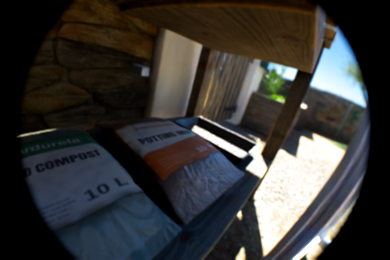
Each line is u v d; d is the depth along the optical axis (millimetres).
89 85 597
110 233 196
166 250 261
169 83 861
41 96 472
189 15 314
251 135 1887
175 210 291
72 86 545
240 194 451
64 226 170
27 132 467
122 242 199
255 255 552
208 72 894
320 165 1549
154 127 507
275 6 177
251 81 1864
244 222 691
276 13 192
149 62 784
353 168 175
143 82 810
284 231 686
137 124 496
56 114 533
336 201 185
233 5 211
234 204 408
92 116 653
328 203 200
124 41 622
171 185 322
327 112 3174
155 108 861
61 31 428
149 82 823
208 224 334
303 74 588
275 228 695
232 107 1938
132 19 599
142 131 464
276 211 805
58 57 470
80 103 594
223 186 390
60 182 226
